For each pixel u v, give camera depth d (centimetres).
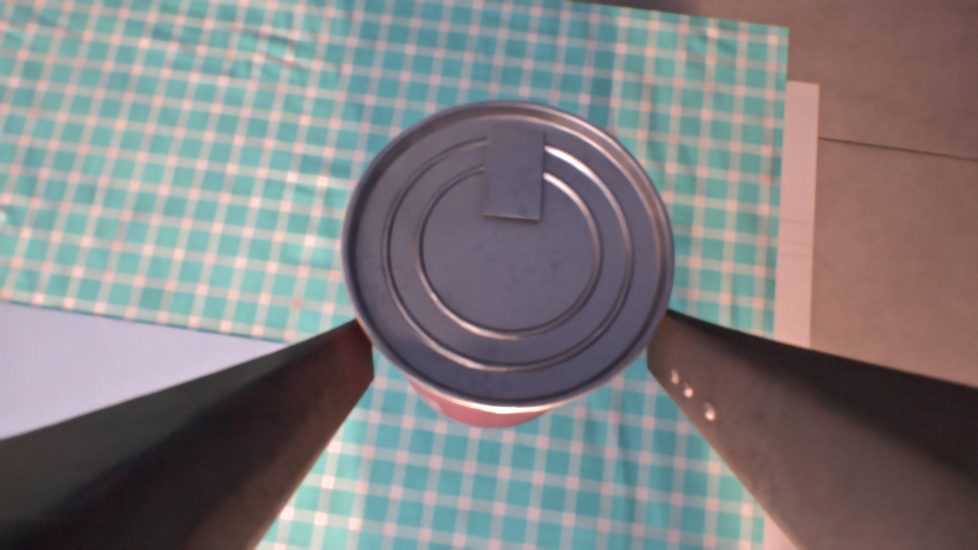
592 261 11.7
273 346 40.8
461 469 39.1
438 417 39.8
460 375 10.8
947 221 125.4
